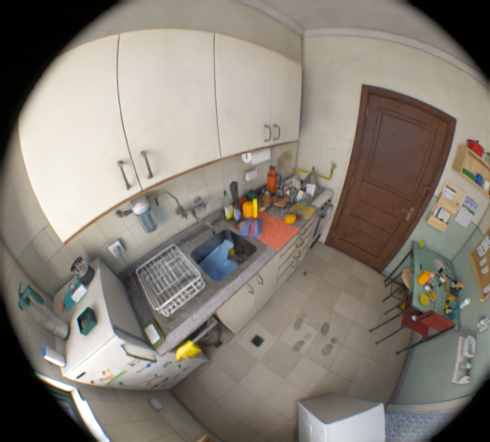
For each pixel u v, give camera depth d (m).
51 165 0.142
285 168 1.761
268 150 1.128
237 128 0.690
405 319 0.891
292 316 1.472
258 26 0.519
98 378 0.204
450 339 0.440
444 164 0.713
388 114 0.902
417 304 0.729
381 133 1.054
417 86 0.518
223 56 0.399
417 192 1.063
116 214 0.613
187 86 0.397
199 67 0.373
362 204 1.589
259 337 1.392
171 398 0.676
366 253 1.843
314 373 0.998
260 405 0.780
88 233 0.497
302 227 1.211
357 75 0.838
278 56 0.571
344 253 2.114
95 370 0.203
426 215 1.073
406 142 0.924
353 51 0.671
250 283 0.957
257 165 1.372
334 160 1.549
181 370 0.771
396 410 0.363
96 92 0.162
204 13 0.258
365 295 1.581
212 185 1.093
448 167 0.696
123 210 0.646
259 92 0.655
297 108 0.957
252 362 1.111
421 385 0.382
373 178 1.355
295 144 1.695
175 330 0.591
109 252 0.637
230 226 1.183
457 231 0.815
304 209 1.355
